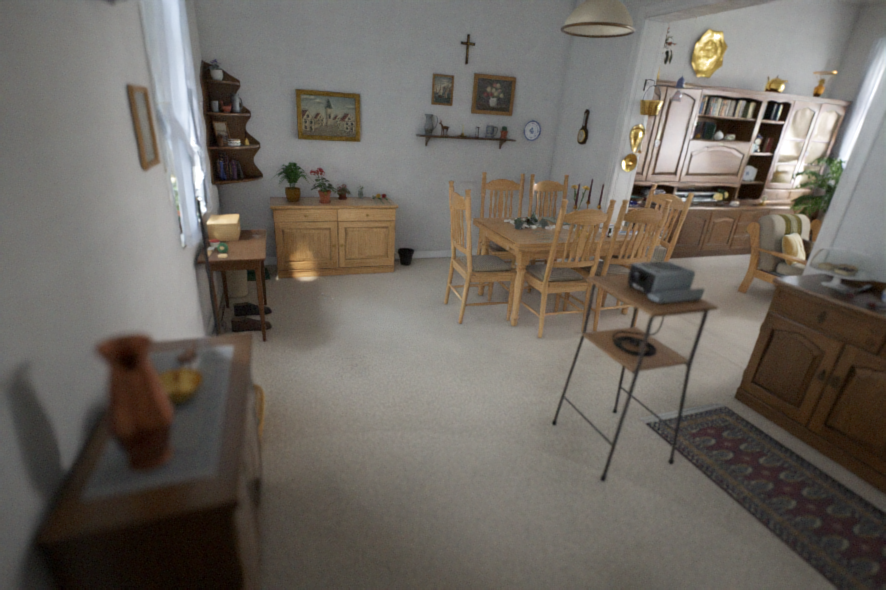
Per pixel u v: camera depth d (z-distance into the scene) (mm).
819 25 6104
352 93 4465
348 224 4522
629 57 4238
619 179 4594
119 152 1691
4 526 877
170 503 1051
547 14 4846
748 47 5859
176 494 1076
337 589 1648
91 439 1227
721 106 5637
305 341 3352
